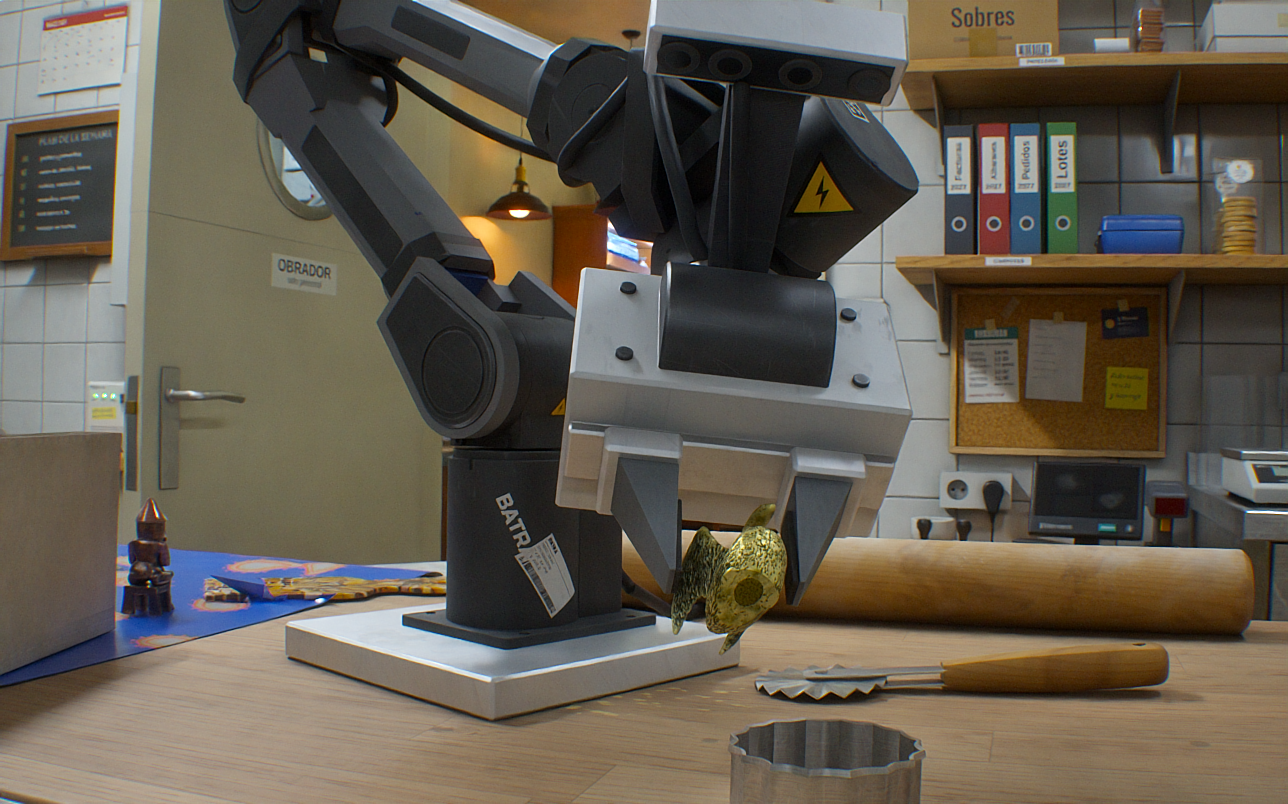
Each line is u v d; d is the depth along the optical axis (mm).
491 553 556
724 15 407
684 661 559
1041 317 2211
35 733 426
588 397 406
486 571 556
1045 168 2092
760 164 438
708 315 405
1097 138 2194
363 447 2423
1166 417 2152
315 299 2264
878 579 700
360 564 2416
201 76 1946
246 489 2083
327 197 641
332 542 2326
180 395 1881
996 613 684
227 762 407
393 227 608
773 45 405
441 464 2825
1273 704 496
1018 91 2126
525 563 556
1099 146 2193
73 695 486
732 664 585
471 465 562
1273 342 2092
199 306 1963
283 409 2179
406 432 2574
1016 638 663
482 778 402
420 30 599
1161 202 2158
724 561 367
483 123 635
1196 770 406
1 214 3004
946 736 460
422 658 510
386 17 615
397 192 618
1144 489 2036
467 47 578
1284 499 1572
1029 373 2215
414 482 2607
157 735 435
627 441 401
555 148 528
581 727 471
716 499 435
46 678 513
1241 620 645
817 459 406
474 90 583
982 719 486
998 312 2236
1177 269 1922
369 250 619
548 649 536
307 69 650
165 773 390
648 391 404
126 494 1852
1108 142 2187
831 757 372
